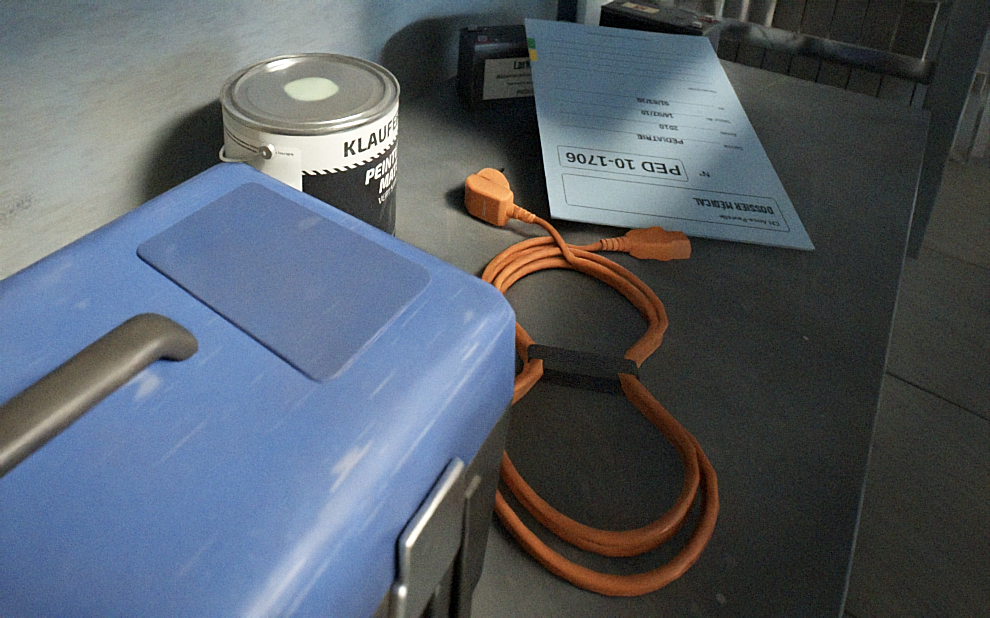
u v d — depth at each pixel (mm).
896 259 597
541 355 465
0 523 209
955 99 857
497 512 380
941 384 735
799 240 610
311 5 775
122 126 620
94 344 252
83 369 240
